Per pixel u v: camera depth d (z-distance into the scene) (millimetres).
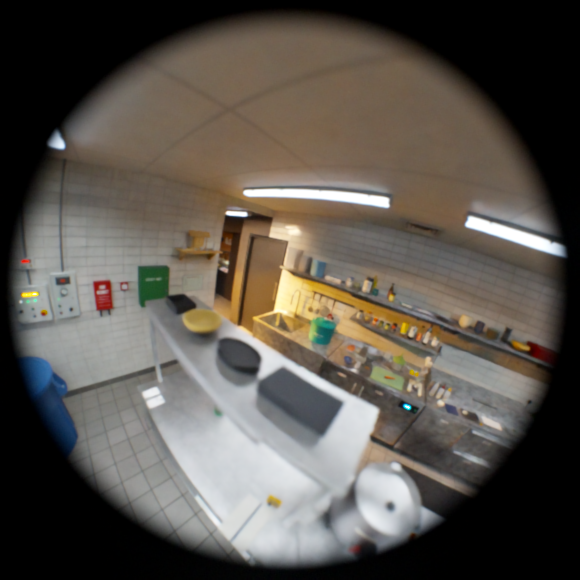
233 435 981
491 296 1490
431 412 1408
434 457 1334
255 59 281
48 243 935
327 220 2691
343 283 2581
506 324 1379
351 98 372
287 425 496
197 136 735
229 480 690
